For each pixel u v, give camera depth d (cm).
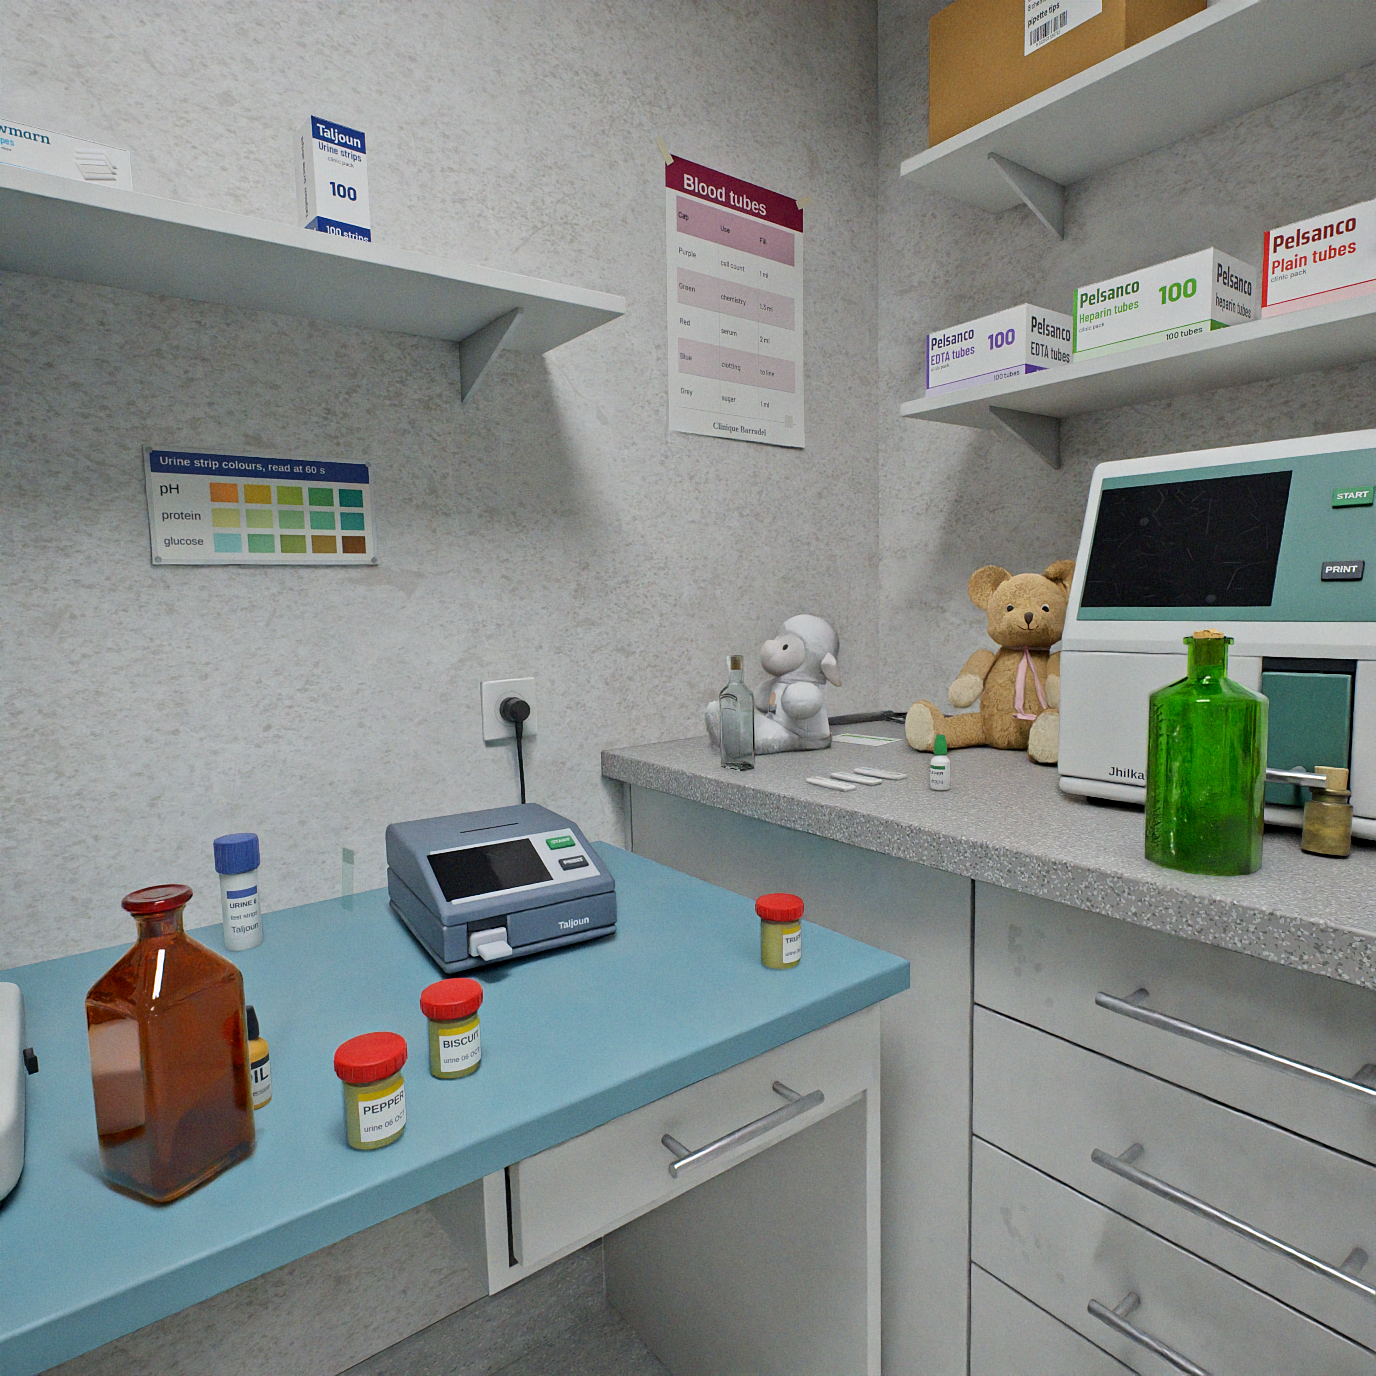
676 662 144.6
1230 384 119.4
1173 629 86.8
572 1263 139.9
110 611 97.2
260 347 104.4
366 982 88.0
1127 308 110.4
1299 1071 62.8
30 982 90.0
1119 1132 78.5
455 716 122.2
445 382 118.1
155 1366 105.1
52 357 92.6
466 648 122.5
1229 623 83.3
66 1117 65.9
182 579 101.2
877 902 99.1
